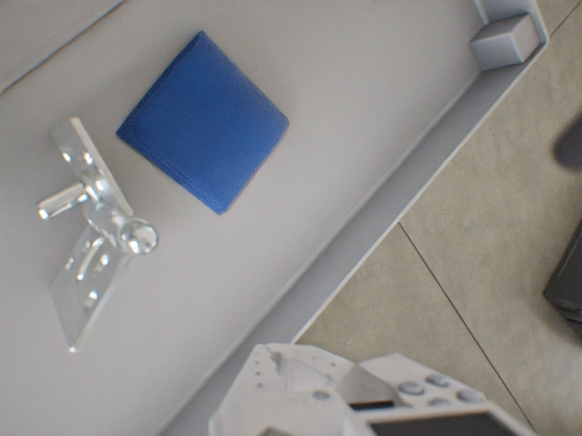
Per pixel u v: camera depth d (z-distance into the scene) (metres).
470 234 1.556
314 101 0.305
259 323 0.302
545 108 1.668
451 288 1.543
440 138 0.339
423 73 0.348
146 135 0.251
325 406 0.119
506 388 1.774
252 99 0.274
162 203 0.264
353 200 0.331
